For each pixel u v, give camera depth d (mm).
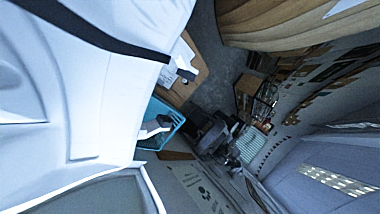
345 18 800
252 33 1069
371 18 786
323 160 3358
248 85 2444
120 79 54
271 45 1041
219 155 2545
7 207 53
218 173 1229
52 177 58
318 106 4671
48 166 54
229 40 1420
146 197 400
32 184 54
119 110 64
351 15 790
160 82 551
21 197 54
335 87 4688
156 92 580
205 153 1609
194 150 1543
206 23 1190
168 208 381
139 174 509
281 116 5214
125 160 93
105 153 73
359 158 3076
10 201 53
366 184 2747
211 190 788
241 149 5953
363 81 4615
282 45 989
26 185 53
